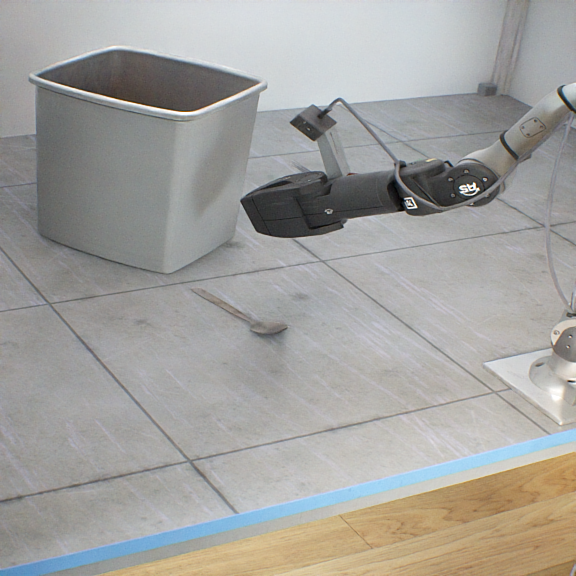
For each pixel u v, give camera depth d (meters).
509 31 2.628
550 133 1.468
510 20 2.617
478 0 2.573
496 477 2.706
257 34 2.379
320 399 1.579
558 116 1.467
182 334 1.692
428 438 1.522
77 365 1.599
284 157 2.283
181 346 1.664
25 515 1.323
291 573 2.370
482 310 1.827
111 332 1.680
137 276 1.827
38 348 1.627
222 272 1.861
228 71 1.855
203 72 1.878
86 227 1.848
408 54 2.574
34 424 1.475
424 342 1.729
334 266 1.911
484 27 2.623
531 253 2.014
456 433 1.537
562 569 2.441
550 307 1.854
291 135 2.385
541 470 2.743
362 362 1.668
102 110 1.721
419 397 1.603
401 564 2.420
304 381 1.614
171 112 1.672
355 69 2.535
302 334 1.720
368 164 2.288
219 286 1.822
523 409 1.598
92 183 1.798
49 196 1.860
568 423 1.577
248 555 2.407
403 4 2.493
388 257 1.954
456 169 1.538
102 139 1.748
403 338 1.734
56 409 1.507
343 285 1.858
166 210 1.773
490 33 2.641
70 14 2.176
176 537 1.336
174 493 1.382
